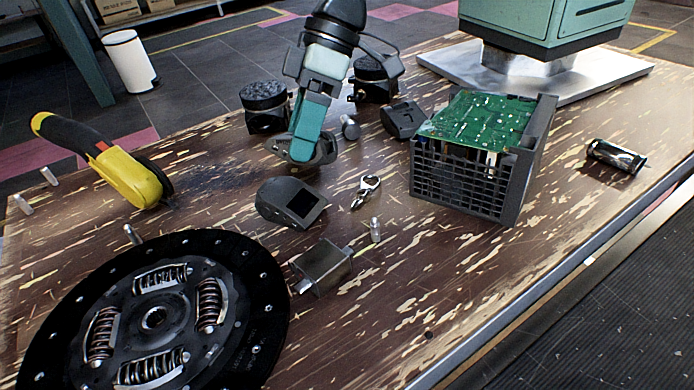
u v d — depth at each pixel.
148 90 3.000
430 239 0.458
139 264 0.454
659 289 0.385
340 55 0.417
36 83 3.485
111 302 0.407
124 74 2.886
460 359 0.391
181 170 0.631
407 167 0.572
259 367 0.341
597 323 0.365
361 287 0.415
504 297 0.387
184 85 3.026
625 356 0.338
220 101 2.717
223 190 0.576
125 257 0.466
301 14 4.295
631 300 0.379
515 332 0.368
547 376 0.333
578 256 0.454
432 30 3.413
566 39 0.624
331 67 0.419
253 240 0.466
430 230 0.469
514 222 0.450
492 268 0.416
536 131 0.408
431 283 0.410
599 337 0.354
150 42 4.079
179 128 2.463
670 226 0.446
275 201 0.486
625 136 0.576
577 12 0.594
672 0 3.346
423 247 0.450
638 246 0.430
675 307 0.368
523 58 0.700
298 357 0.361
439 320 0.375
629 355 0.338
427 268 0.426
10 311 0.439
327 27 0.416
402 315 0.384
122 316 0.392
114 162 0.497
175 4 4.493
